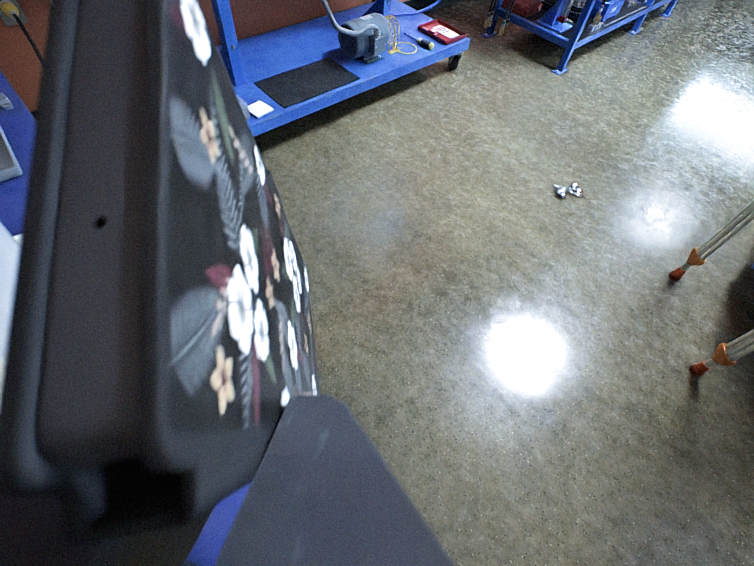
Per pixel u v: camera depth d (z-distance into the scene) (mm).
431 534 61
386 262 1469
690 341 1374
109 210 50
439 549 58
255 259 98
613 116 2183
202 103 72
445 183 1751
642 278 1523
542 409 1193
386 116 2012
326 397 107
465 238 1570
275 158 1758
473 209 1670
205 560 325
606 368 1289
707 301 1483
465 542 981
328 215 1584
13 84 1560
